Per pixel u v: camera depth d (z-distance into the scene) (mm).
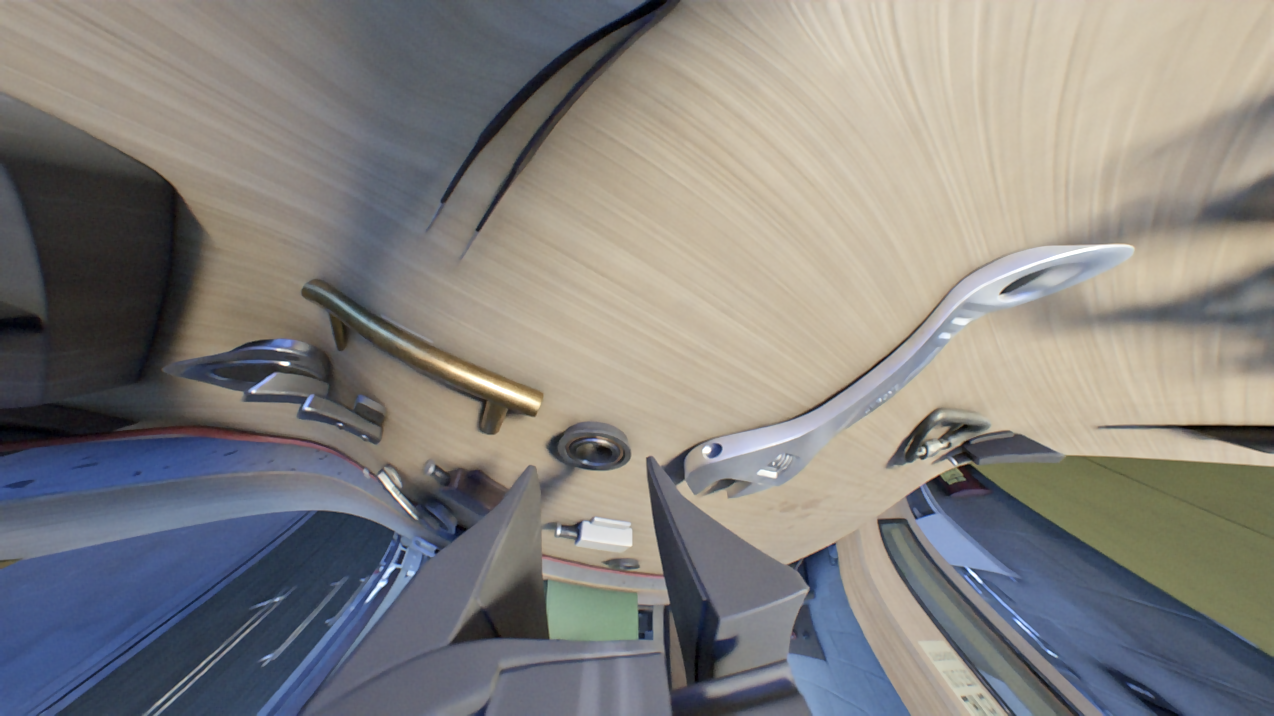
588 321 108
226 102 60
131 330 105
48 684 699
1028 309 102
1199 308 103
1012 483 1989
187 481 186
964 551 1969
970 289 87
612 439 137
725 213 86
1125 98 62
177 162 68
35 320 93
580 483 178
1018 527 2125
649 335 112
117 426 156
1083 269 81
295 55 53
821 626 2777
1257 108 66
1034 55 55
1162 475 1789
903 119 60
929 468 234
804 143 72
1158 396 143
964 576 2200
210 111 61
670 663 408
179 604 749
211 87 58
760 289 100
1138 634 1894
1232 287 97
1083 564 1989
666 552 86
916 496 2711
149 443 190
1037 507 1909
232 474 190
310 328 109
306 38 52
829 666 2596
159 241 81
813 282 98
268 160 66
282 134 62
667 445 153
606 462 150
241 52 55
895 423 155
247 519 826
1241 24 58
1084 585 1975
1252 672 1796
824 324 109
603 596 346
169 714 1010
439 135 68
